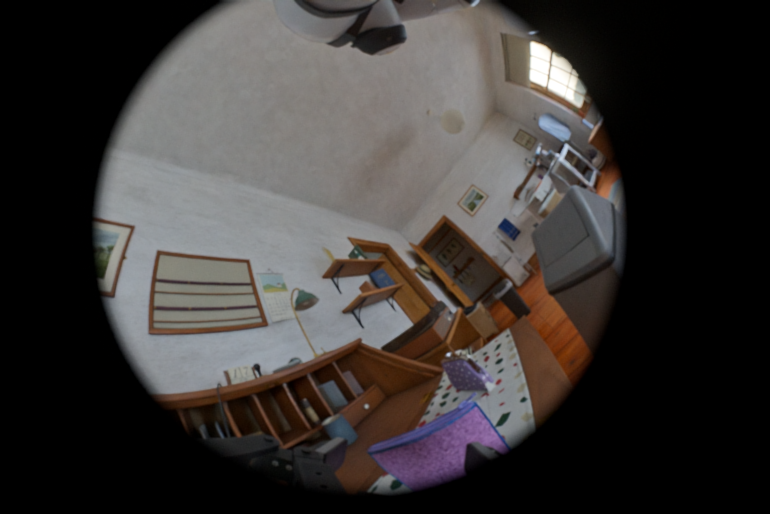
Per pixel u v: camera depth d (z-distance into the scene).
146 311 0.296
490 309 2.626
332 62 1.063
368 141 1.885
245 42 0.615
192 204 0.831
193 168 0.995
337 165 1.895
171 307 0.385
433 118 2.129
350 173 2.080
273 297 0.808
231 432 0.207
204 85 0.667
